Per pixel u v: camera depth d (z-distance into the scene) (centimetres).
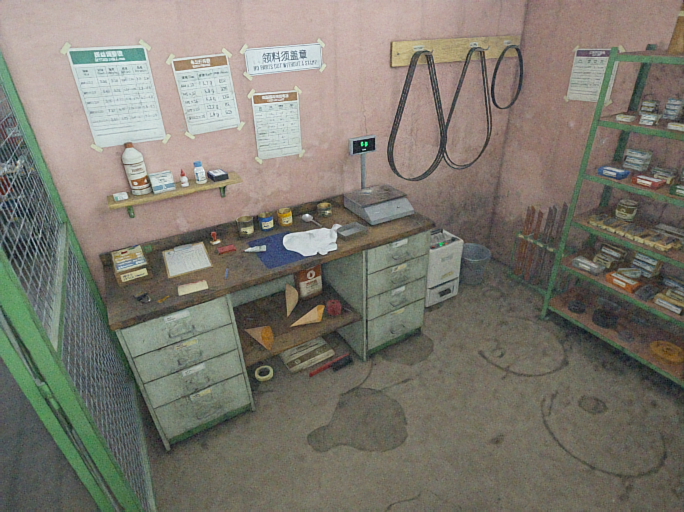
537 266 307.0
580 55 244.5
